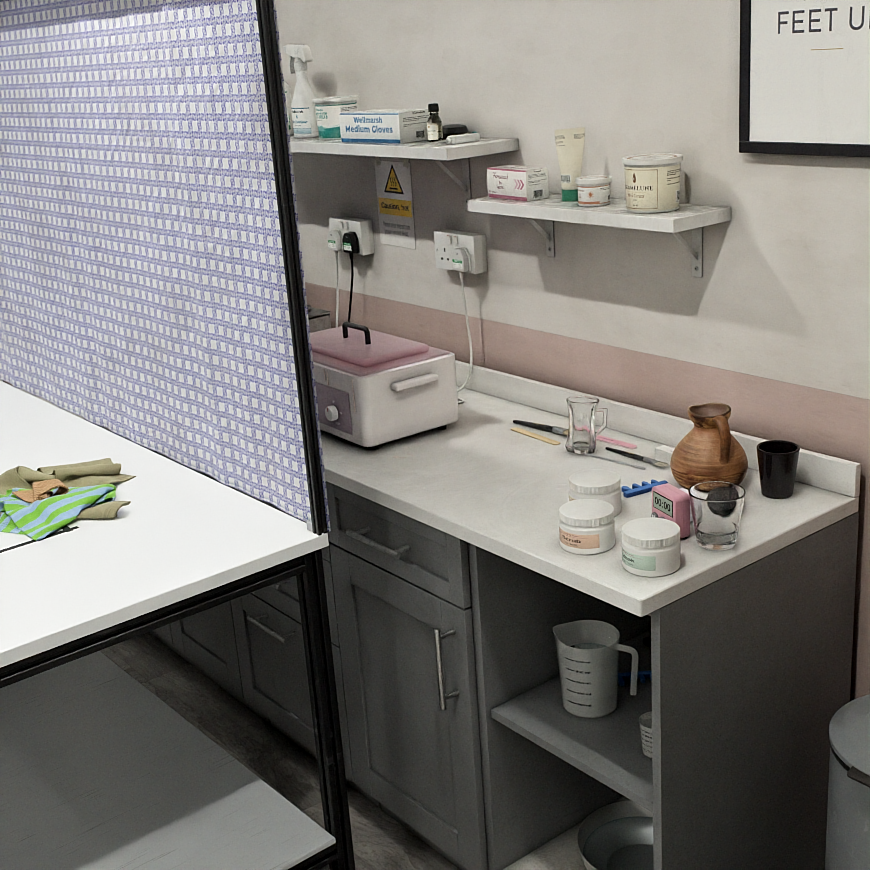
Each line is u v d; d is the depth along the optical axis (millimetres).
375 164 2999
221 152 2096
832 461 2093
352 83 2993
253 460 2293
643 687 2281
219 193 2137
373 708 2555
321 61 3075
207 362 2332
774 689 2043
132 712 2806
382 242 3058
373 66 2908
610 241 2431
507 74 2547
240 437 2313
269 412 2199
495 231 2704
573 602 2329
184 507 2302
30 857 2318
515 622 2238
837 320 2057
